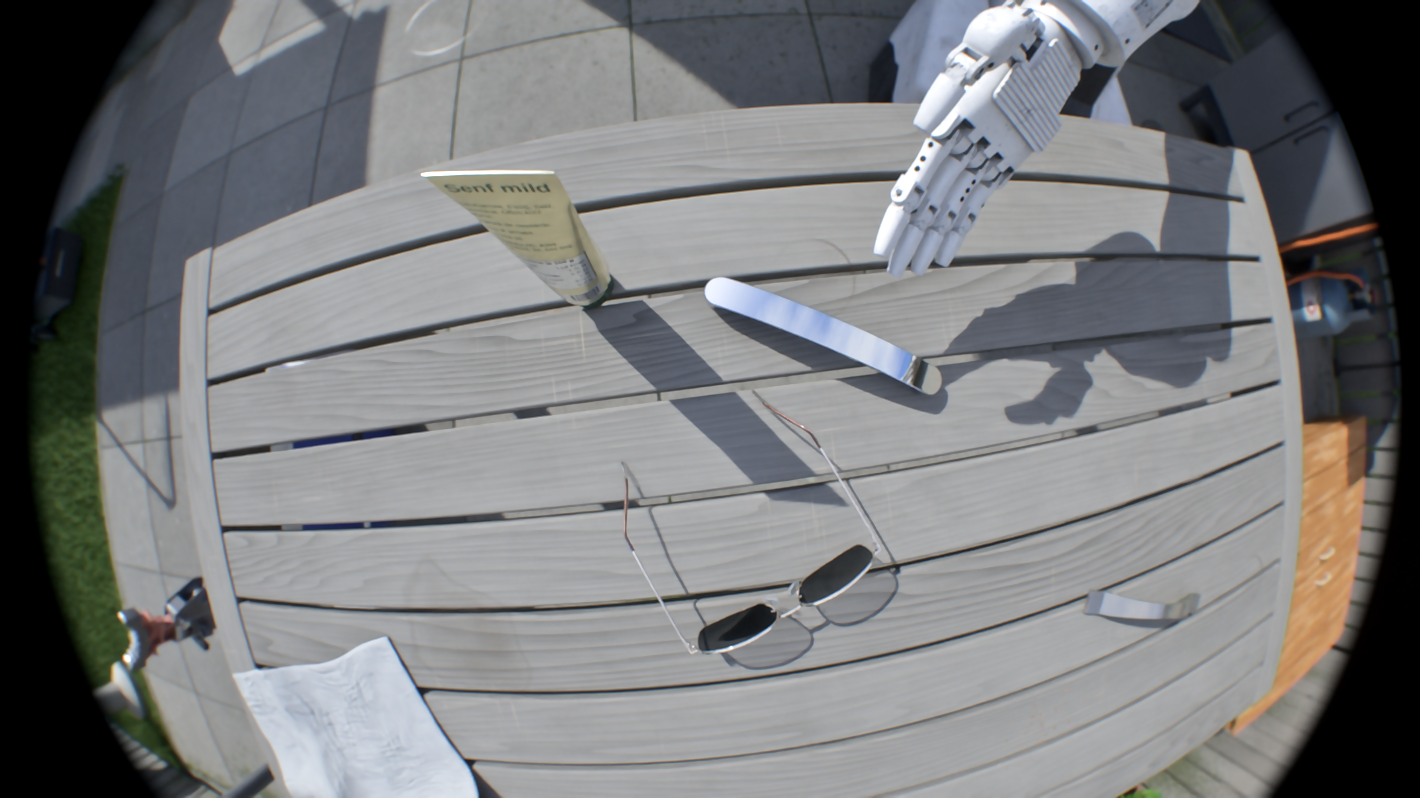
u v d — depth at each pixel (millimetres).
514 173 167
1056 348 1092
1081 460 343
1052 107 217
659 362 345
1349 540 841
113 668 983
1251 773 694
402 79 1116
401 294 346
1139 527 341
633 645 337
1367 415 881
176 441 1076
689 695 336
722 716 335
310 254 348
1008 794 331
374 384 344
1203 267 350
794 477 343
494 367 344
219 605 335
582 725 335
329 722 328
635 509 344
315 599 337
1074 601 348
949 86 176
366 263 348
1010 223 350
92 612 1034
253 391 343
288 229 349
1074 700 335
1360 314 662
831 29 1123
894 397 344
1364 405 899
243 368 344
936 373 329
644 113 1109
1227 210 353
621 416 343
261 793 1026
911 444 343
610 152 351
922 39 765
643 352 345
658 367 345
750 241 348
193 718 1034
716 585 339
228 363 344
